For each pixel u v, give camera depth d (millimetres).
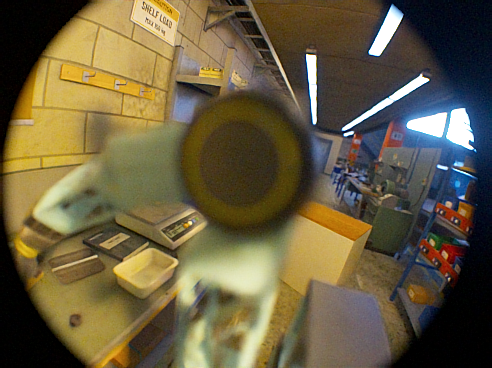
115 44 893
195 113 150
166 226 895
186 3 1205
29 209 336
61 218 310
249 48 2299
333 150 12062
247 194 140
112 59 908
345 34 2159
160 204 200
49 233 359
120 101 1031
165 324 829
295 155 127
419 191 3050
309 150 124
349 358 197
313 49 2665
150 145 188
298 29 2332
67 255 658
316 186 128
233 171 141
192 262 183
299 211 133
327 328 238
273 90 129
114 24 845
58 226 324
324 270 1844
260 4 1978
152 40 1083
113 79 934
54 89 713
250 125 133
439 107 3278
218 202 151
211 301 279
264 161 132
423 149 3222
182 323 207
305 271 1987
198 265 181
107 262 696
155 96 1249
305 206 132
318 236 1884
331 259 1796
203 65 1606
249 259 160
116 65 940
